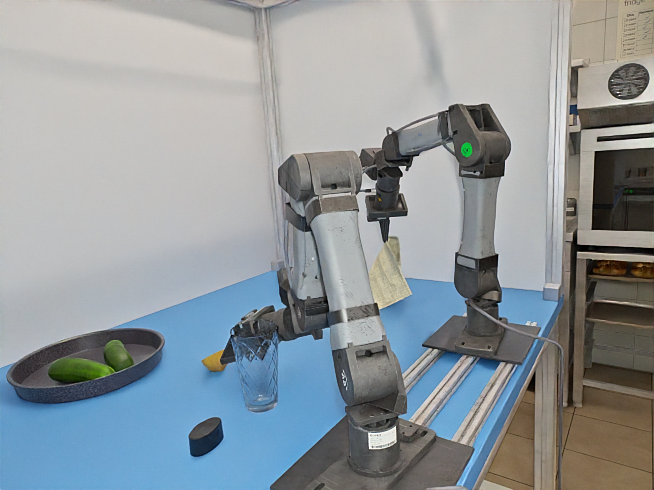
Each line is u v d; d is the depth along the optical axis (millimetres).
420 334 1033
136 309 1282
